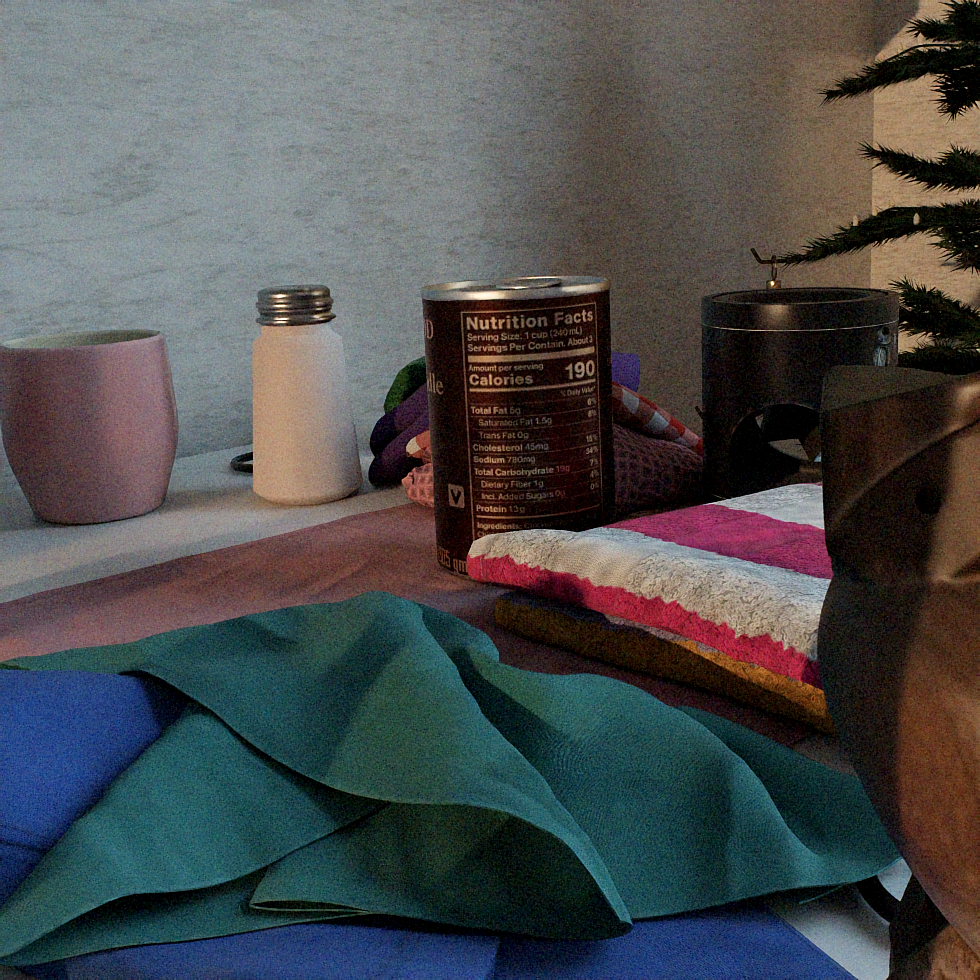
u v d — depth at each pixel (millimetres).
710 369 587
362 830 309
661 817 300
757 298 619
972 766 170
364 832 308
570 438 503
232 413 854
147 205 793
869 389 196
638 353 1134
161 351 653
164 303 810
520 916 273
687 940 266
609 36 1058
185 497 698
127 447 636
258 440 666
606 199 1080
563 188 1043
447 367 505
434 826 309
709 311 582
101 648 418
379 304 928
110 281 783
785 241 1267
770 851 282
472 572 464
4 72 723
